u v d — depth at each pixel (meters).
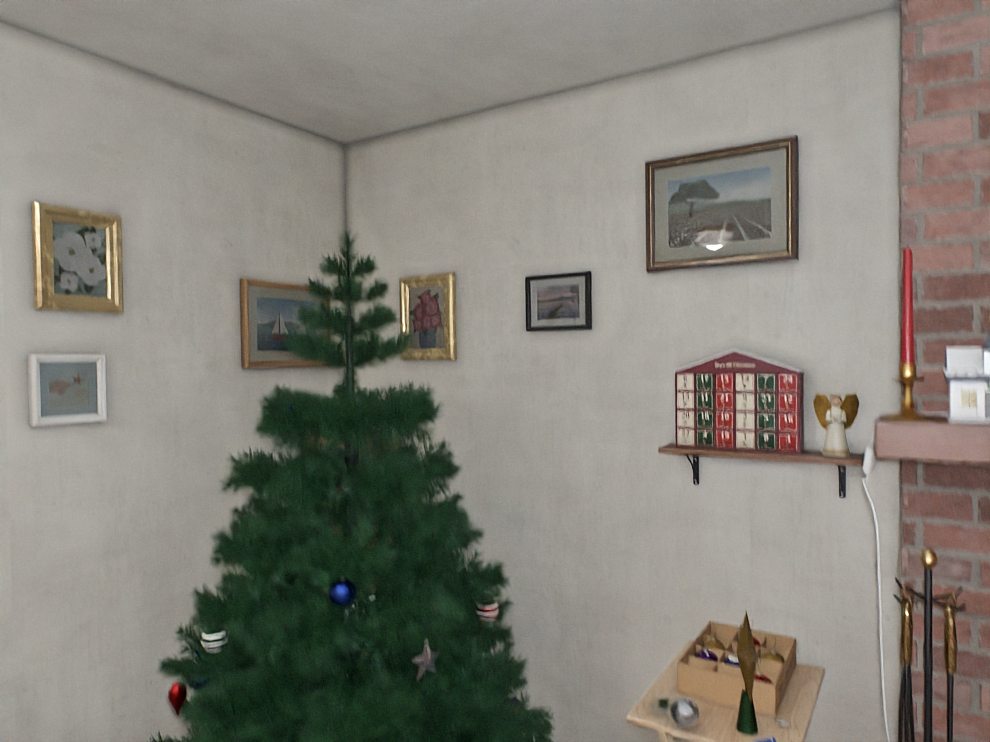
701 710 1.594
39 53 1.917
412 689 1.606
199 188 2.342
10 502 1.857
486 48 2.031
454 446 2.660
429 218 2.697
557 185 2.390
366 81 2.261
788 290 1.995
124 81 2.121
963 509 1.432
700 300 2.133
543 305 2.419
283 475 1.541
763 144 1.993
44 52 1.928
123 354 2.119
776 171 1.991
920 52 1.455
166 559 2.240
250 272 2.520
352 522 1.777
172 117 2.257
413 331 2.738
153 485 2.202
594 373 2.333
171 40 1.955
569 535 2.400
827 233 1.936
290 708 1.504
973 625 1.430
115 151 2.098
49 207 1.912
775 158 1.992
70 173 1.987
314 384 2.786
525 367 2.479
